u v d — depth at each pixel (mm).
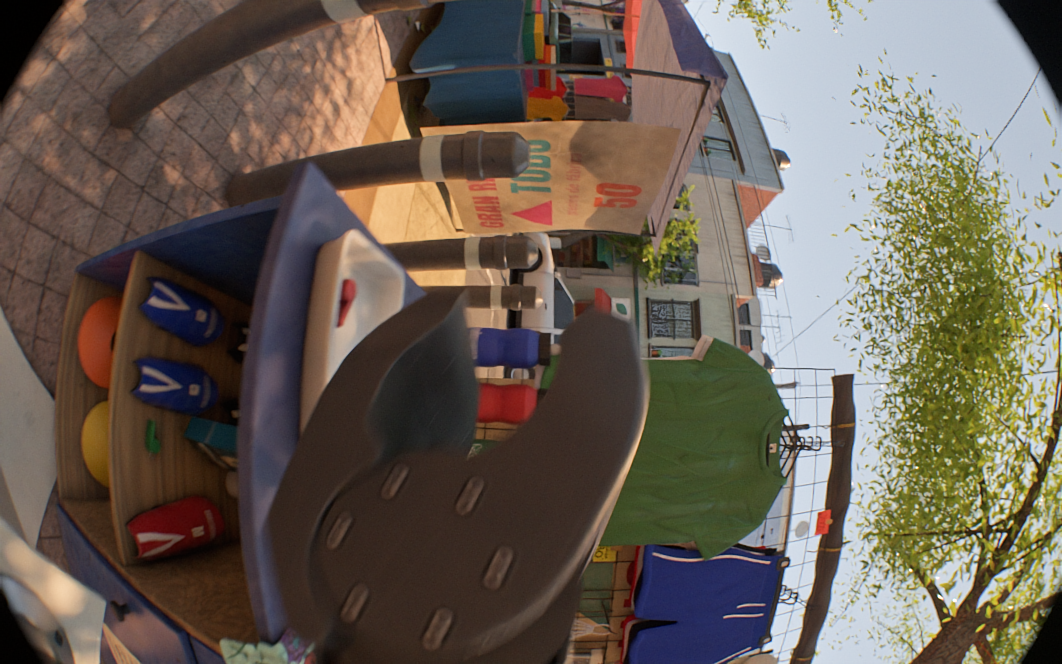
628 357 109
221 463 461
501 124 2183
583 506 72
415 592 59
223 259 387
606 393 95
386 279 431
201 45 305
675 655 797
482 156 818
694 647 800
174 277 396
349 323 376
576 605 68
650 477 900
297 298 285
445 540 67
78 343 348
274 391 257
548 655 59
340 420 87
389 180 870
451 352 131
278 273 256
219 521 433
